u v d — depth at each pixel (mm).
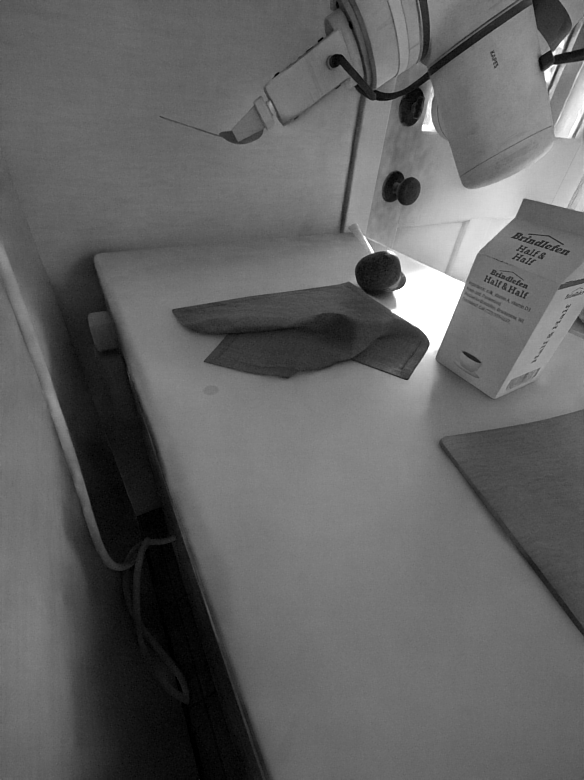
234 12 490
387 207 813
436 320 439
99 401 738
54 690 148
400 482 241
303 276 519
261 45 526
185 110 527
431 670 160
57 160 490
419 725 145
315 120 624
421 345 383
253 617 171
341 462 250
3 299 251
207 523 207
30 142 467
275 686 151
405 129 722
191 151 560
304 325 362
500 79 354
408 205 840
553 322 284
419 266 594
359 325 348
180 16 467
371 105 639
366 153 688
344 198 741
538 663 165
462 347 332
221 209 634
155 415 276
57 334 479
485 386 323
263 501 221
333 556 197
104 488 497
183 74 502
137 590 354
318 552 198
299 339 373
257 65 538
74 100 464
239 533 203
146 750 283
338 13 353
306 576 188
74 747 151
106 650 251
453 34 347
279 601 177
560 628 177
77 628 201
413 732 143
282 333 382
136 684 320
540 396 331
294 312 423
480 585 191
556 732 147
